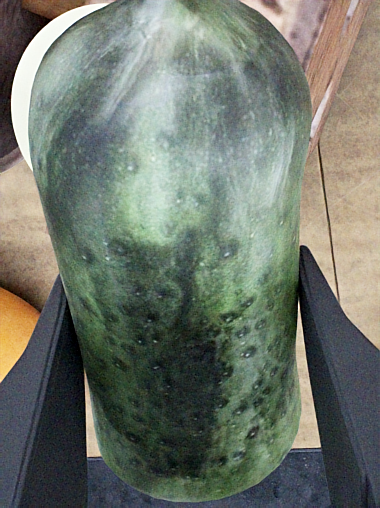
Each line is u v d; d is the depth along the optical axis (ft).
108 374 0.675
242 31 0.532
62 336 0.666
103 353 0.656
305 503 4.732
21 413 0.593
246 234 0.567
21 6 1.088
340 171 1.330
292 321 0.687
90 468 4.993
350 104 1.304
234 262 0.580
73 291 0.623
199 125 0.512
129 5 0.526
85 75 0.518
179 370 0.647
